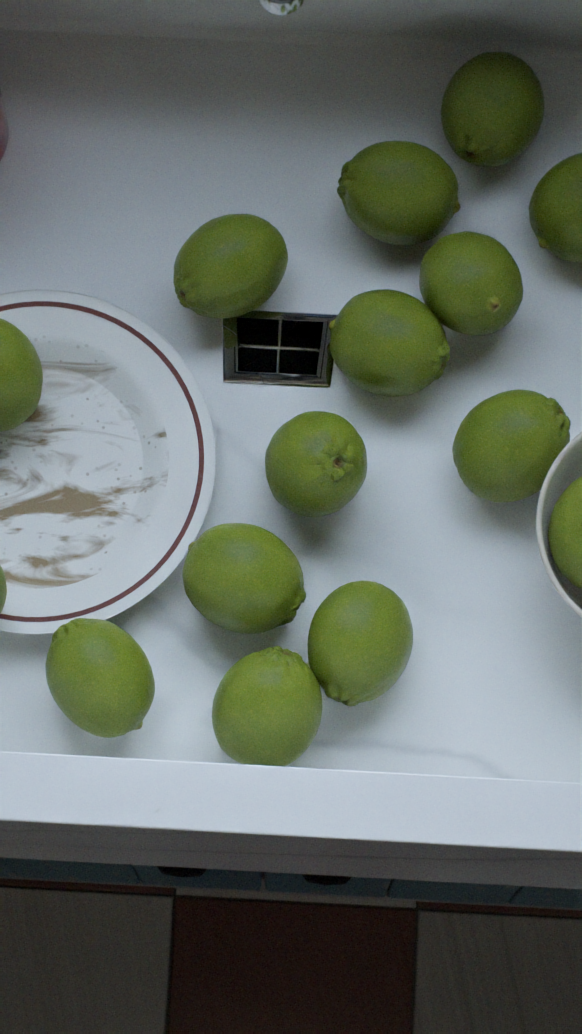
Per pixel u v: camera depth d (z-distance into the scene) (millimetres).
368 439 1607
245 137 1650
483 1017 2219
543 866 1440
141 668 1526
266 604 1533
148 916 2238
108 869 2038
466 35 1653
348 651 1519
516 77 1600
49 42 1664
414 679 1573
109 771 1361
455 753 1563
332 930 2236
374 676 1525
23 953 2232
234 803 1357
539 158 1646
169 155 1647
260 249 1574
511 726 1567
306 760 1563
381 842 1359
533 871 1472
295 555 1591
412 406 1611
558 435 1552
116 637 1526
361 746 1565
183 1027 2218
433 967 2228
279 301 1626
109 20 1660
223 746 1531
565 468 1554
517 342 1620
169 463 1586
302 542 1592
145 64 1661
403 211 1583
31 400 1568
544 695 1571
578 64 1659
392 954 2231
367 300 1576
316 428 1542
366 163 1587
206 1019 2220
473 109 1593
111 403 1606
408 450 1605
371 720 1568
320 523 1595
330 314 1623
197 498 1579
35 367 1565
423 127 1651
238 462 1604
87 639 1520
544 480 1538
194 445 1587
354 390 1613
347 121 1652
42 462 1598
